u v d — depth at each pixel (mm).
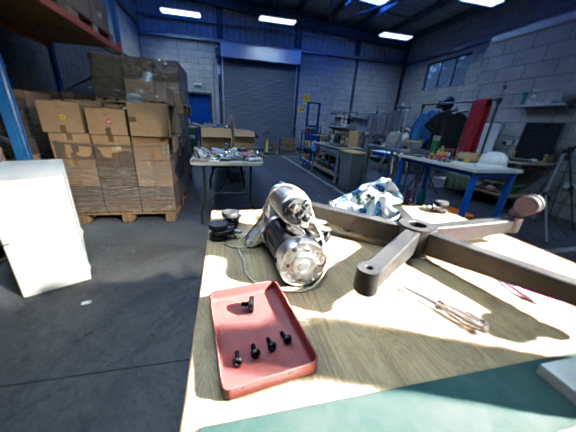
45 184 1449
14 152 2067
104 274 1818
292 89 10396
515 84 4110
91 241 2274
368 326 375
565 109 3516
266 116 10577
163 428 939
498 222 621
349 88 10918
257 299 416
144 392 1057
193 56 9308
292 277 449
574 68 3414
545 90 3729
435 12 8054
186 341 1309
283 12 9304
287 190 482
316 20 9622
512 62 4148
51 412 970
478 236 623
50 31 3378
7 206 1375
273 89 10244
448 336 365
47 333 1312
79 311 1468
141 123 2340
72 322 1389
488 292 471
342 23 10102
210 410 256
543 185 3391
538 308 435
